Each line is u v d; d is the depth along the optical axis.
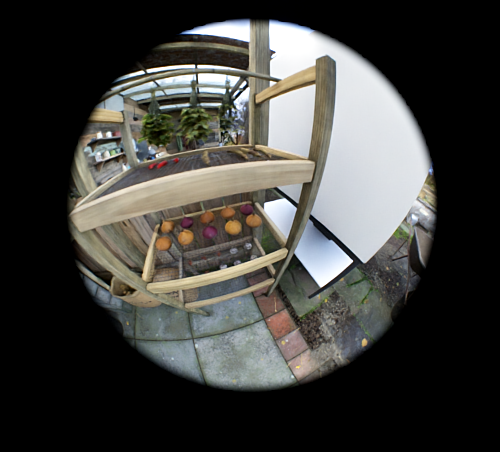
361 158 0.299
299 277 0.942
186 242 0.374
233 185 0.164
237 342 0.492
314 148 0.196
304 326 0.564
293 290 0.841
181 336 0.459
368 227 0.319
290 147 0.664
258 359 0.382
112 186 0.174
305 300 0.749
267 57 0.254
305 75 0.139
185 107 2.608
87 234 0.087
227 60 0.811
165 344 0.361
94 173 0.620
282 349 0.435
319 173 0.216
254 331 0.569
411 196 0.152
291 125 0.591
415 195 0.139
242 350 0.441
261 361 0.368
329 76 0.101
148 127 0.158
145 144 1.968
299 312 0.669
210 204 0.644
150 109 0.153
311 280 0.899
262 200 0.677
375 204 0.284
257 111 0.380
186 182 0.134
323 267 0.795
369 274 0.793
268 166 0.169
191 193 0.145
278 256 0.362
